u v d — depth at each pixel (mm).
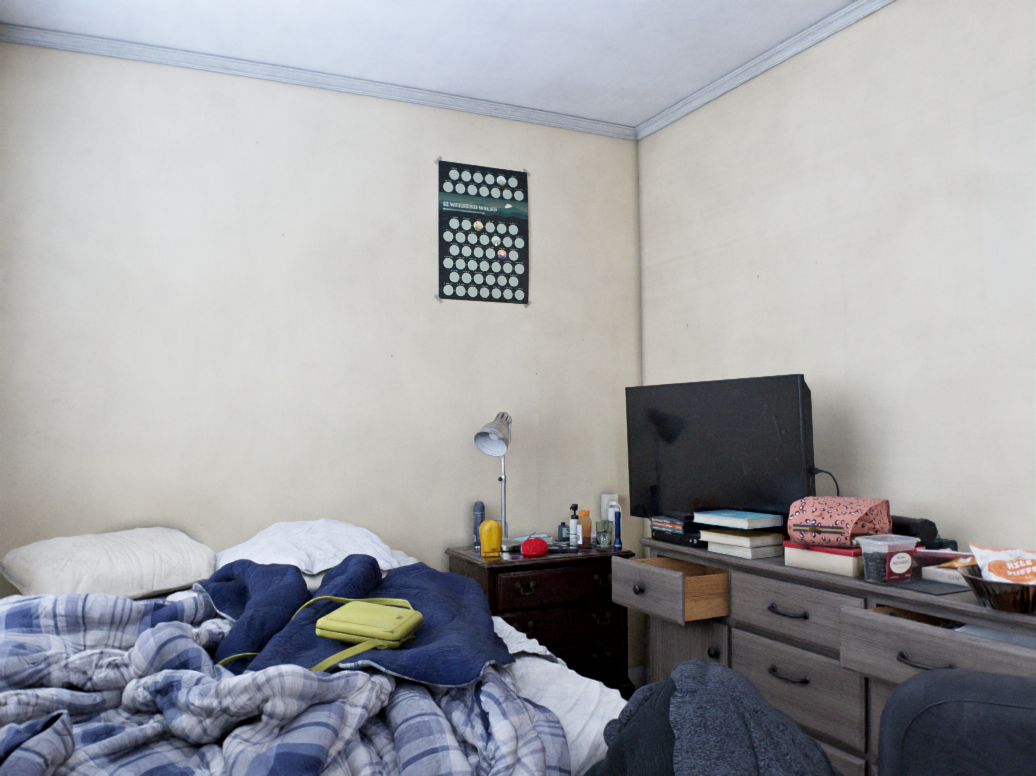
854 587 2090
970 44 2347
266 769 1155
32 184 2810
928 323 2482
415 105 3444
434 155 3471
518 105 3597
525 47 3037
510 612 3051
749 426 2696
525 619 3070
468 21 2833
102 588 2484
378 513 3301
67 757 1185
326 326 3242
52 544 2571
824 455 2856
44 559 2478
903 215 2566
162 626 1548
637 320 3879
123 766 1240
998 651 1630
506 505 3546
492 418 3535
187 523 2988
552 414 3662
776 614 2362
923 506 2489
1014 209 2230
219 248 3078
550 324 3677
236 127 3122
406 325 3386
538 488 3615
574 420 3709
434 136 3475
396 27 2870
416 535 3366
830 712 2169
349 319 3284
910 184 2542
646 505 3188
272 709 1226
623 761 1258
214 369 3053
